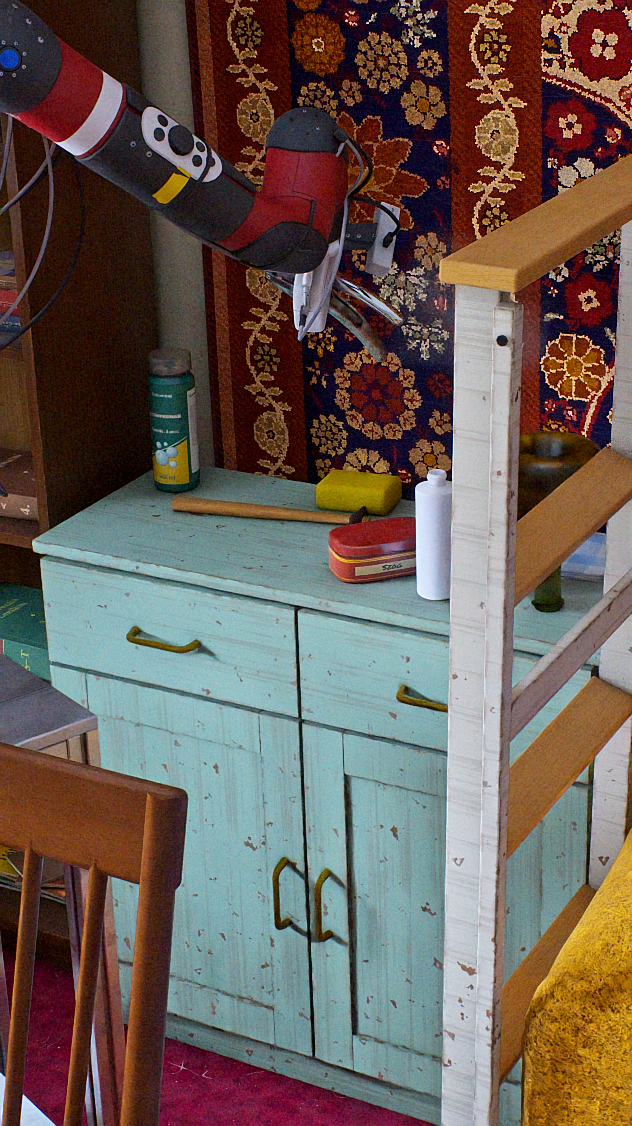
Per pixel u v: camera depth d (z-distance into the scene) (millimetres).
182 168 2110
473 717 1861
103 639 2719
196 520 2772
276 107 2759
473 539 1791
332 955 2724
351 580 2553
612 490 2052
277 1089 2901
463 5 2560
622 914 1983
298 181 2238
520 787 2034
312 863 2681
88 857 1645
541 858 2502
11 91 2008
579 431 2701
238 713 2649
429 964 2653
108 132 2063
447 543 2470
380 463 2871
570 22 2505
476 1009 1956
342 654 2530
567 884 2489
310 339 2863
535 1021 1985
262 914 2768
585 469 2076
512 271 1651
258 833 2717
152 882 1607
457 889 1943
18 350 2754
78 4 2685
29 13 2016
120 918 2907
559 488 2027
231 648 2615
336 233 2395
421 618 2460
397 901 2641
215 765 2711
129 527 2757
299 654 2564
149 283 2944
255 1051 2940
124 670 2721
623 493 2053
